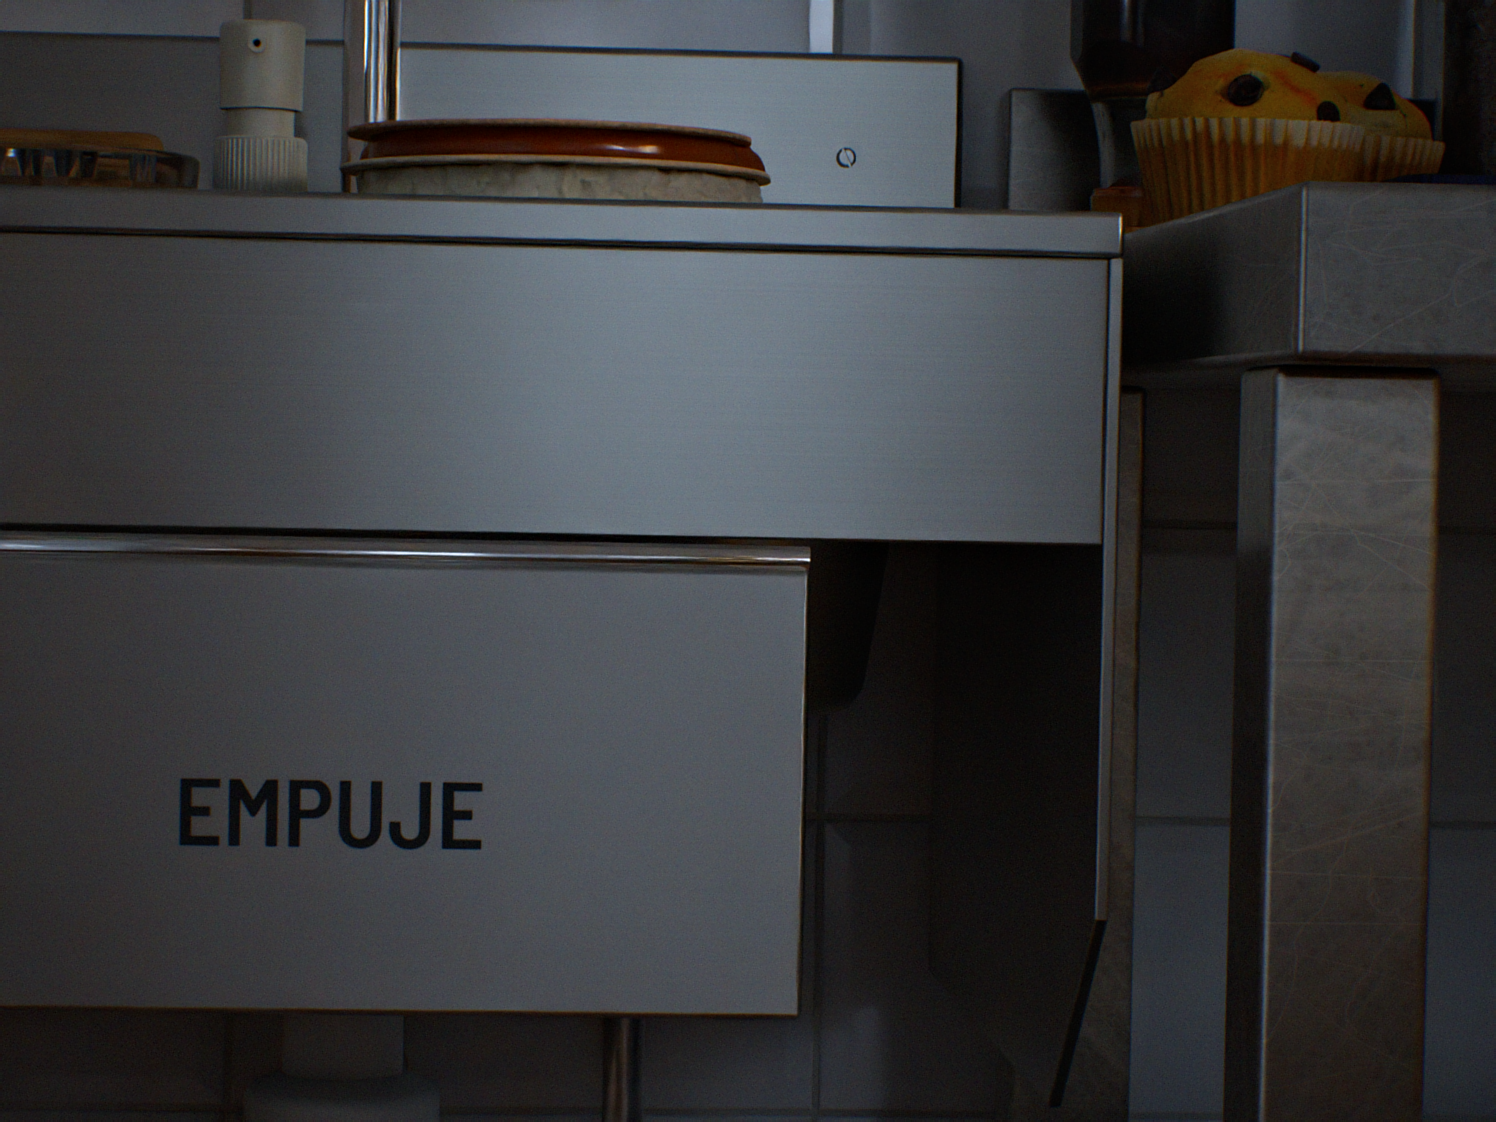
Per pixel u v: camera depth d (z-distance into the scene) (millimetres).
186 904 972
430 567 974
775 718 980
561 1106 1336
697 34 1325
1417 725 896
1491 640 1349
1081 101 1318
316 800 973
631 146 1064
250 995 974
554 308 985
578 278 985
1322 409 892
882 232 990
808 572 981
